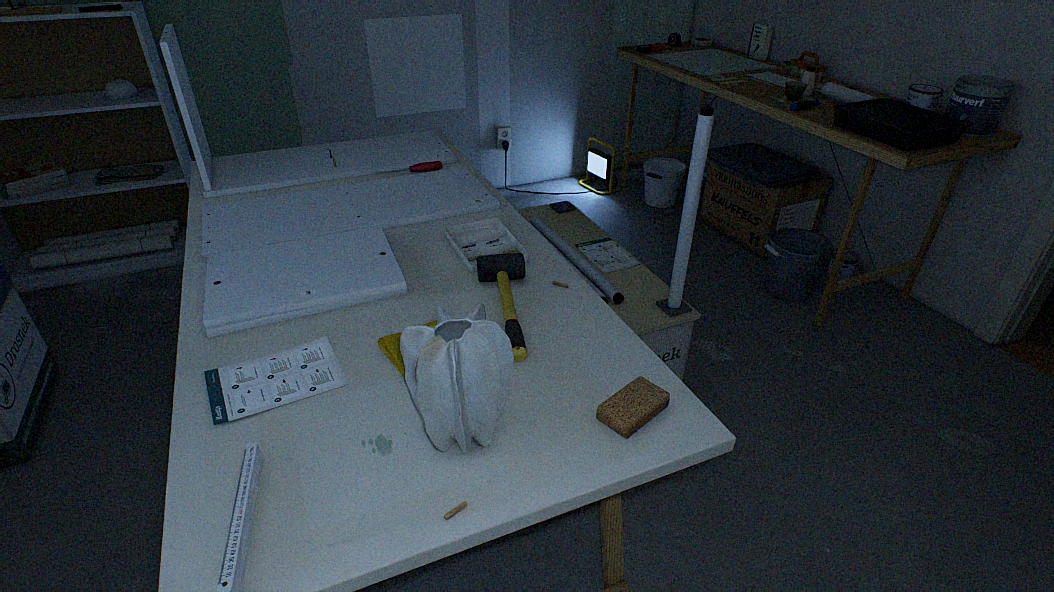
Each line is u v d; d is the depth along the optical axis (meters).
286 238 1.426
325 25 2.773
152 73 2.369
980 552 1.597
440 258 1.385
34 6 2.320
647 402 0.953
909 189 2.531
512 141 3.452
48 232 2.748
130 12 2.245
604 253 2.149
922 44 2.354
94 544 1.595
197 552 0.761
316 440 0.919
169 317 2.453
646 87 3.622
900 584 1.520
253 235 1.437
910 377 2.182
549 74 3.333
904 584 1.520
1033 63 2.033
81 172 2.662
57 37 2.410
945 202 2.340
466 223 1.487
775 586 1.513
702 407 0.986
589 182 3.653
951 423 1.991
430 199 1.616
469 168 1.845
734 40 3.257
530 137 3.485
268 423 0.948
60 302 2.536
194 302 1.227
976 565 1.566
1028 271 2.173
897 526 1.661
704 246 2.992
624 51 3.216
